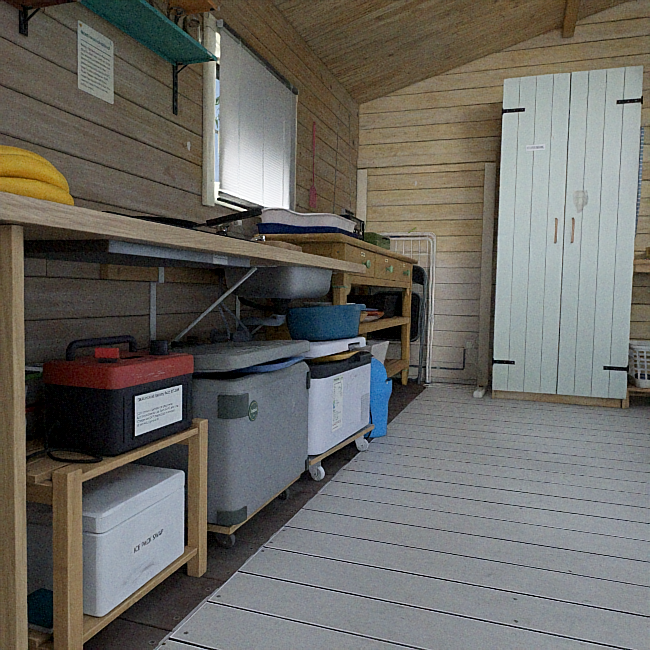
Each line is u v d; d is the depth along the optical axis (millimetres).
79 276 1637
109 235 909
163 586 1231
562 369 3402
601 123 3269
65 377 1032
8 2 1370
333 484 1910
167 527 1168
